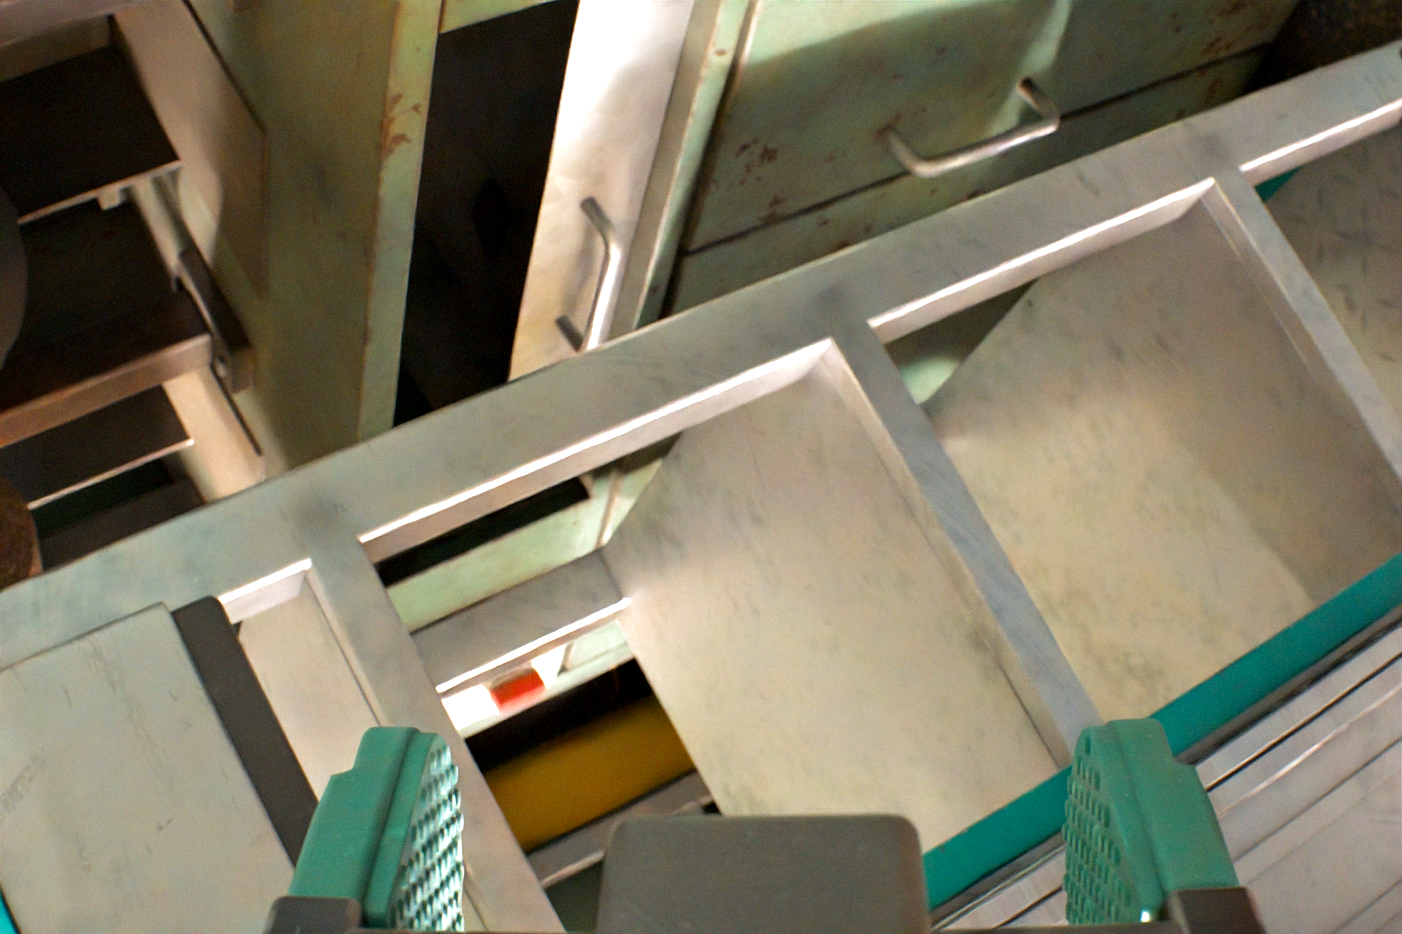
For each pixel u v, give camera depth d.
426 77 0.792
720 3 0.881
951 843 0.754
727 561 1.007
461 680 1.098
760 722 1.045
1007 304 1.369
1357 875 0.811
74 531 1.357
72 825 0.591
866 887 0.174
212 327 1.122
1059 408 1.140
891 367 0.845
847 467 0.866
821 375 0.856
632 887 0.175
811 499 0.905
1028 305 1.131
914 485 0.825
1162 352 1.040
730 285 1.102
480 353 1.244
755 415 0.922
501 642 1.113
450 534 1.188
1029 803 0.772
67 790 0.596
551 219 0.979
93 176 1.082
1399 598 0.878
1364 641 0.846
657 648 1.130
